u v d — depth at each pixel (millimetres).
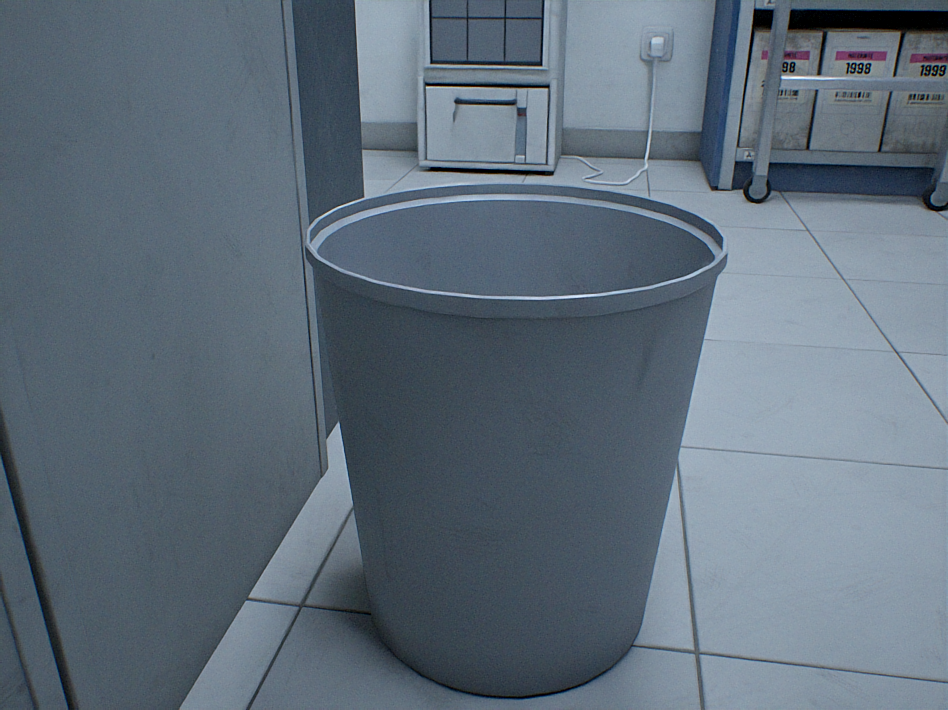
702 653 613
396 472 509
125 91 452
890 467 846
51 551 414
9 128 368
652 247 621
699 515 770
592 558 523
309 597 666
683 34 2184
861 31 1787
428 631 561
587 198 654
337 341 507
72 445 428
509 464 476
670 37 2185
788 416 945
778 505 784
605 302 430
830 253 1515
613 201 643
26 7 373
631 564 551
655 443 508
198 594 580
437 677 579
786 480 824
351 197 918
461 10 1975
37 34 381
